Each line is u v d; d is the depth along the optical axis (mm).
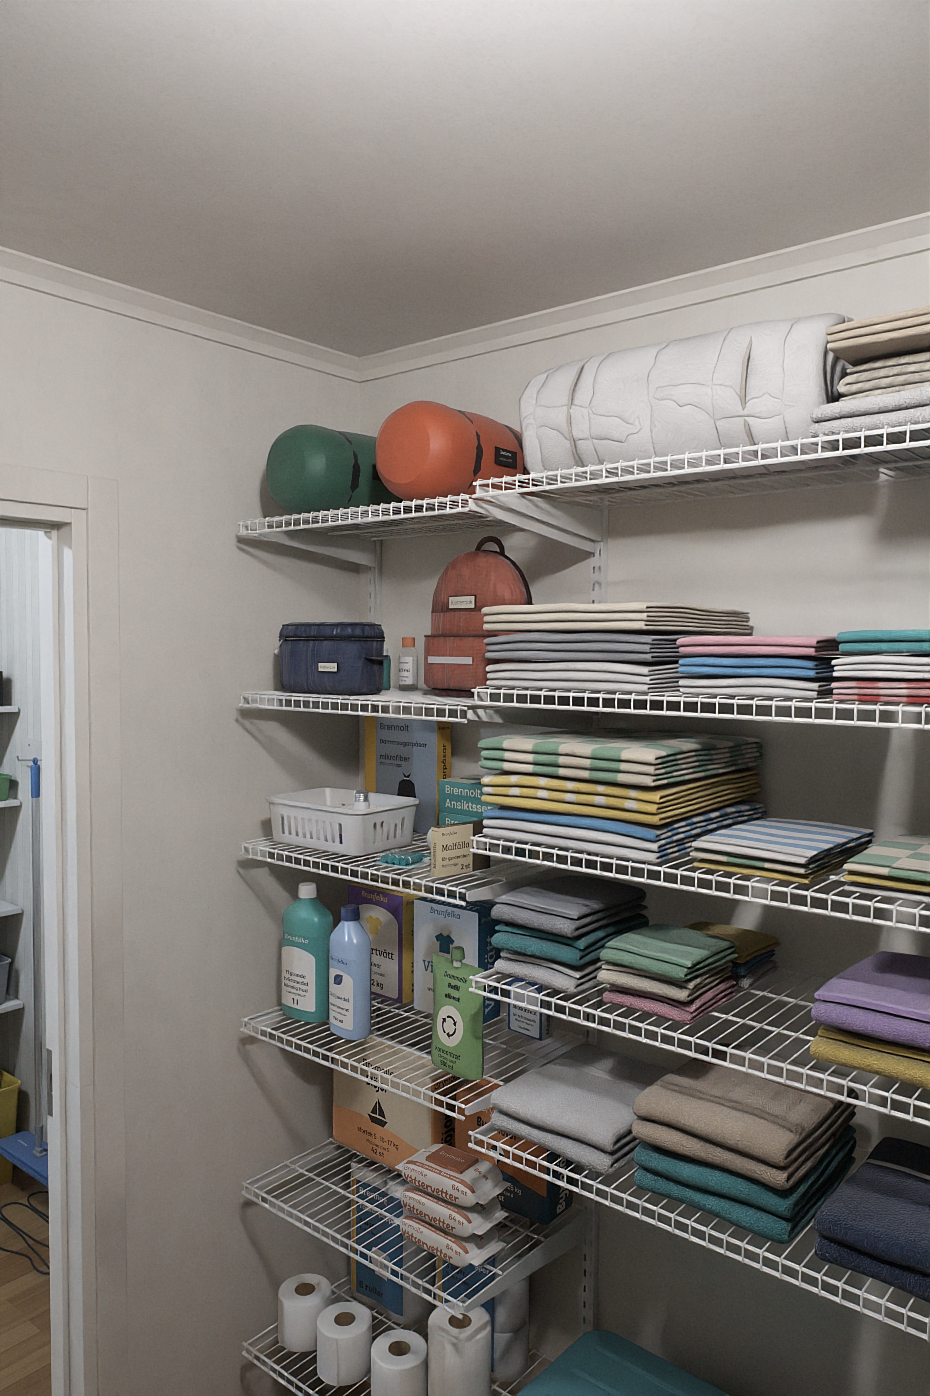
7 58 1103
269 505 2117
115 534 1832
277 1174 2067
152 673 1916
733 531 1732
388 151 1305
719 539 1749
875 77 1129
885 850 1310
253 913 2125
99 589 1812
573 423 1546
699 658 1371
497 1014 2031
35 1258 2981
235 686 2067
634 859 1422
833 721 1233
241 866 2096
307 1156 2175
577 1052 1785
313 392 2199
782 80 1136
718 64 1106
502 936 1611
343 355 2206
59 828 1836
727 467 1314
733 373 1394
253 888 2122
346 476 1888
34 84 1154
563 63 1105
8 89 1164
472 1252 1754
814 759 1654
